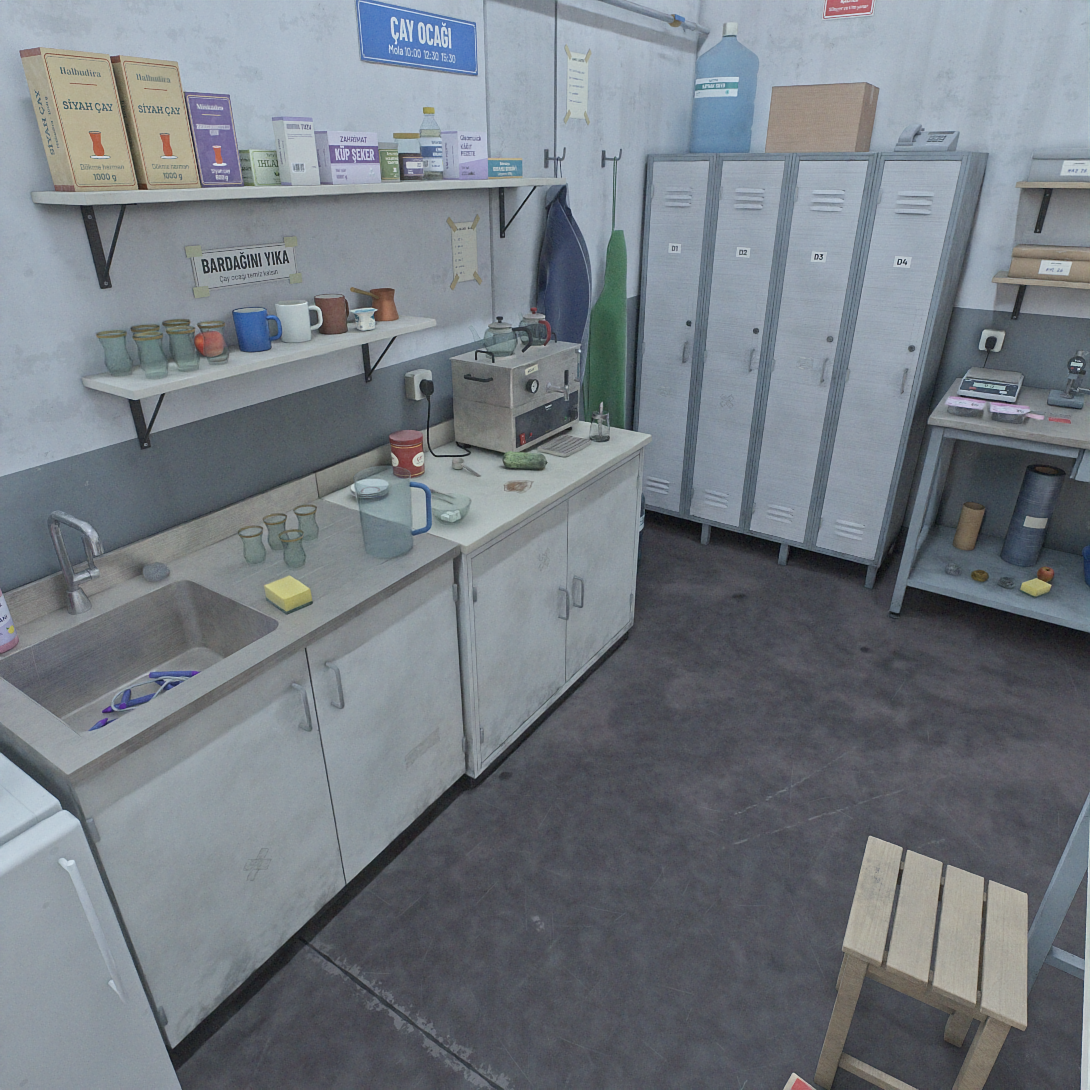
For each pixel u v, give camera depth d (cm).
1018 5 282.1
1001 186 305.2
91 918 120.0
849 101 292.5
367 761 190.7
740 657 301.9
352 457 231.9
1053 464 331.4
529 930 194.8
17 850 113.4
